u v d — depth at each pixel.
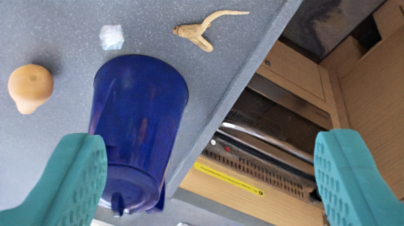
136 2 0.608
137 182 0.567
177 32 0.629
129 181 0.565
